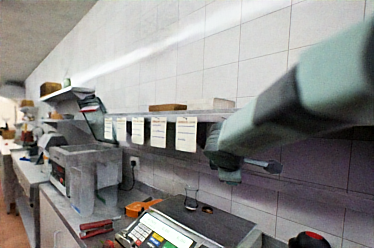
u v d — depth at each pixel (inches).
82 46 74.08
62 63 94.38
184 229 24.90
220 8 30.22
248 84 27.33
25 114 154.97
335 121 6.28
